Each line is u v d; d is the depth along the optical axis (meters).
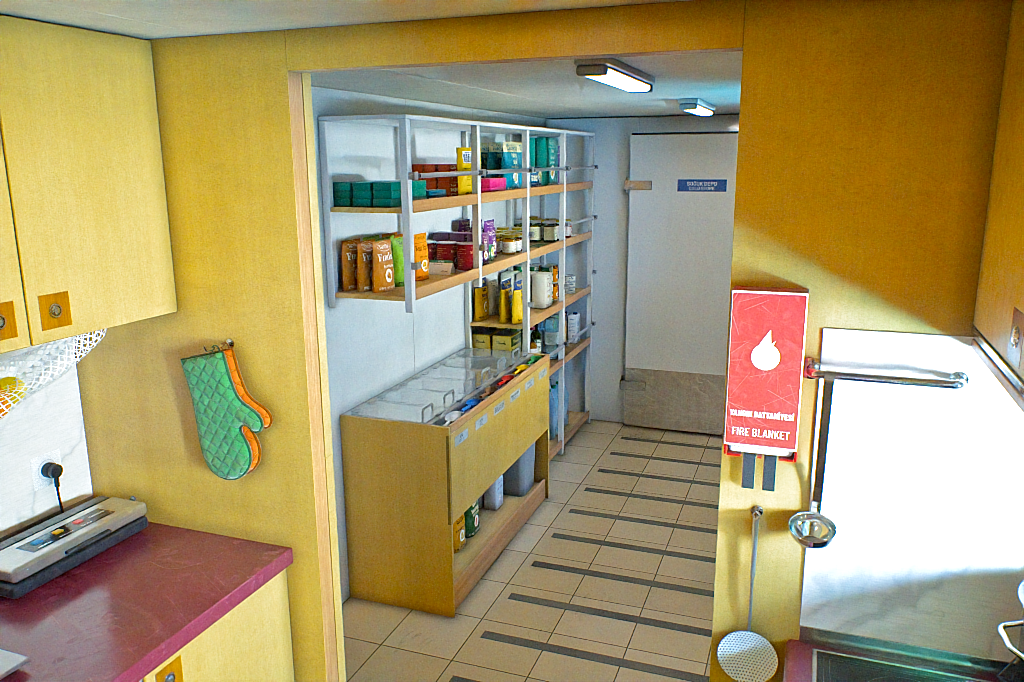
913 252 1.335
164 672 1.583
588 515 4.187
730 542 1.548
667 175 5.107
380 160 3.409
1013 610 1.394
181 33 1.690
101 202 1.670
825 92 1.330
